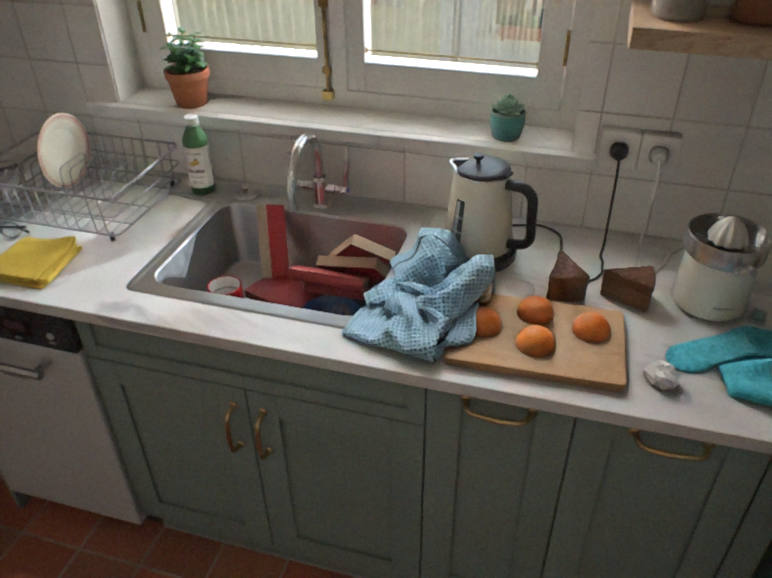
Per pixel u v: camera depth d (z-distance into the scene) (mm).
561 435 1323
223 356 1474
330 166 1805
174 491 1841
